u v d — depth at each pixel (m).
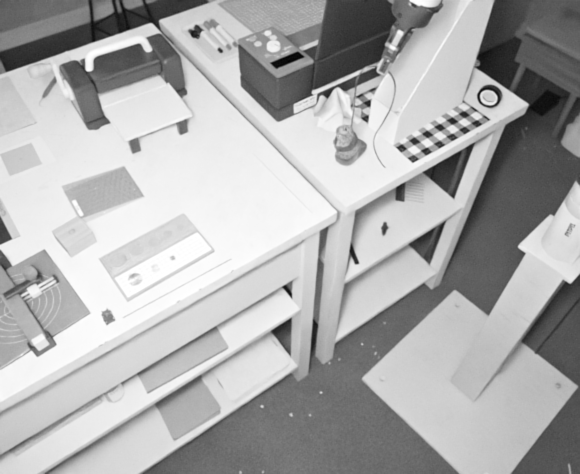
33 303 1.056
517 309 1.457
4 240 1.151
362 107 1.440
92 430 1.322
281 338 2.032
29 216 1.194
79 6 3.169
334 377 1.945
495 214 2.423
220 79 1.499
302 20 1.682
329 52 1.324
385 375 1.941
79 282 1.095
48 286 1.061
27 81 1.473
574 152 2.657
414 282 2.053
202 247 1.144
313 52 1.348
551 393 1.916
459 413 1.865
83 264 1.121
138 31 1.627
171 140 1.349
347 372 1.958
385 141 1.365
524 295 1.408
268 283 1.337
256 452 1.783
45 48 3.085
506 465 1.765
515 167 2.603
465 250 2.299
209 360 1.439
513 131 2.757
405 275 2.071
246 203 1.231
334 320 1.748
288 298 1.558
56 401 1.122
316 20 1.684
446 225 1.902
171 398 1.733
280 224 1.197
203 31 1.596
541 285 1.343
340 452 1.789
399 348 2.006
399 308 2.122
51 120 1.382
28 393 0.978
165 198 1.234
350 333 2.052
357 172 1.298
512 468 1.760
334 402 1.890
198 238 1.158
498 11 2.959
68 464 1.633
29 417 1.102
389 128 1.332
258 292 1.336
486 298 2.159
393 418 1.861
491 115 1.435
